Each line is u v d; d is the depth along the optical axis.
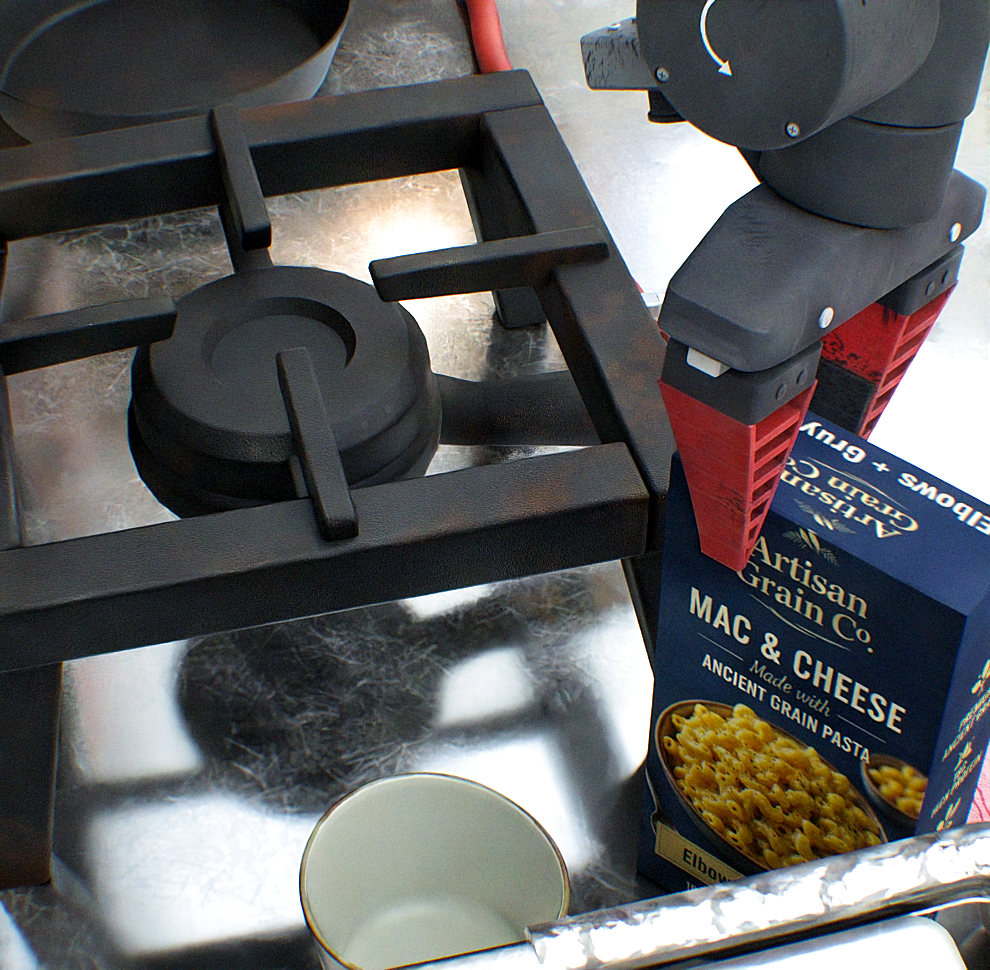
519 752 0.799
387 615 0.850
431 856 0.728
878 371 0.615
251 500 0.769
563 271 0.790
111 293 1.000
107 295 0.999
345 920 0.718
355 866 0.715
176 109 1.035
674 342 0.549
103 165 0.841
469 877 0.731
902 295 0.599
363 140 0.864
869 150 0.529
